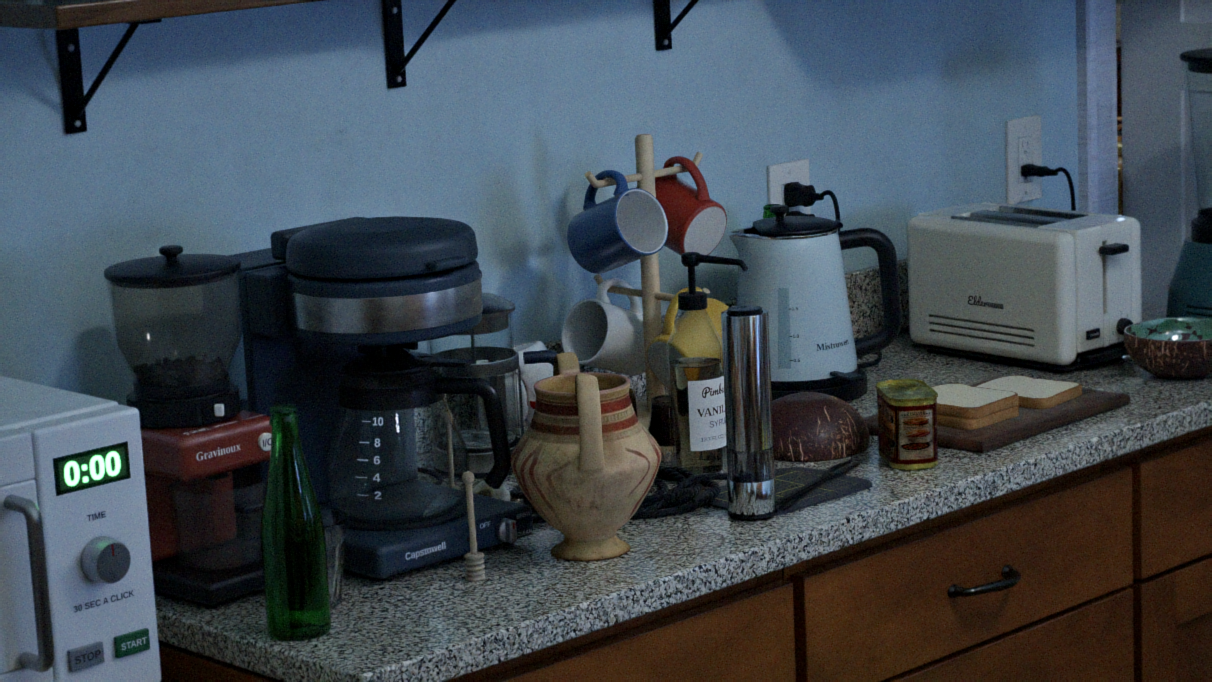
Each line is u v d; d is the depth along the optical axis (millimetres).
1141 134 4155
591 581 2709
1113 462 3289
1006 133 4000
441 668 2517
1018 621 3156
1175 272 3686
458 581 2731
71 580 2470
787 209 3437
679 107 3531
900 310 3476
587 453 2711
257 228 3087
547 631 2606
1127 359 3594
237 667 2610
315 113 3126
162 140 2985
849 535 2897
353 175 3174
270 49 3072
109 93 2932
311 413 2872
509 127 3332
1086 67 4091
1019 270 3532
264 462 2836
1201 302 3643
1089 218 3578
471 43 3275
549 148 3382
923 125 3872
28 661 2430
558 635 2616
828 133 3735
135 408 2502
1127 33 4144
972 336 3620
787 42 3658
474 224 3311
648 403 3326
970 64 3930
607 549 2790
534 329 3398
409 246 2708
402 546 2735
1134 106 4156
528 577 2733
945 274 3629
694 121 3553
